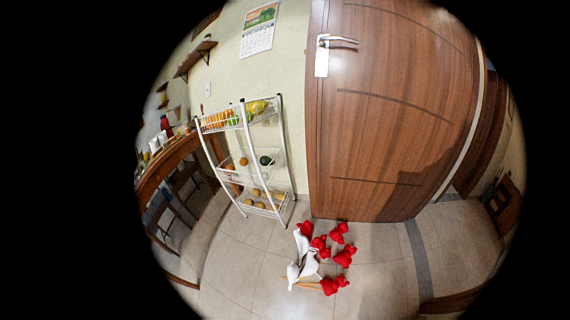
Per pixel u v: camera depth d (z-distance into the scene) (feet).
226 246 1.718
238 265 1.471
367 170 1.775
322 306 1.144
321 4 0.378
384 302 1.114
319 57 0.906
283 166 2.631
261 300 0.996
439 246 1.904
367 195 2.120
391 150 1.522
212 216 2.213
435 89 0.877
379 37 0.659
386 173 1.771
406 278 1.475
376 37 0.667
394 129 1.336
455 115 0.972
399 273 1.620
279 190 2.986
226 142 2.276
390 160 1.621
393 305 0.998
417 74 0.841
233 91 1.528
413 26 0.390
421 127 1.241
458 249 1.555
